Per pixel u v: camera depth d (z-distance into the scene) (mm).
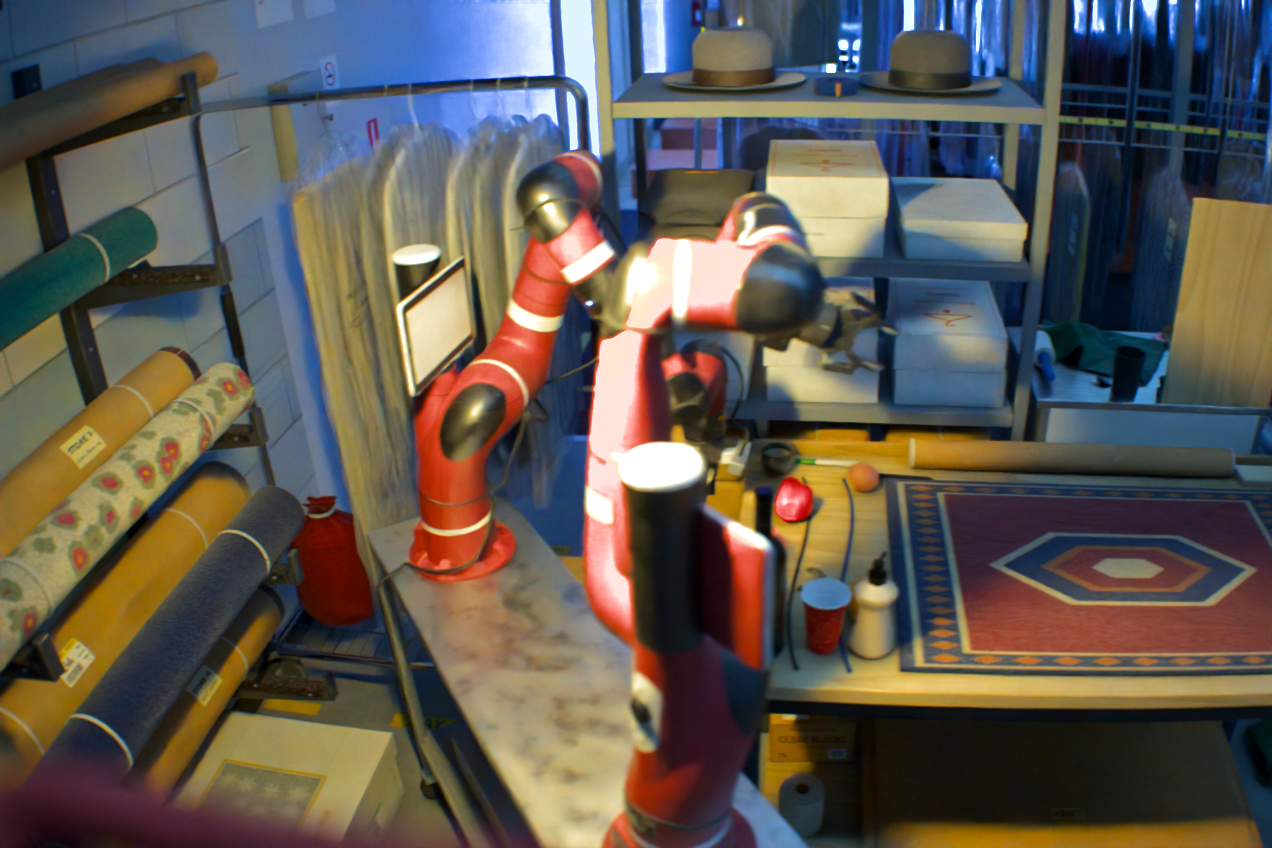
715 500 2438
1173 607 1660
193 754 2029
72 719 1509
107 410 1785
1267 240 1878
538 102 5361
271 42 2597
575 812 1374
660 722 1122
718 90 2053
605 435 1198
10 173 1651
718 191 2221
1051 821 1911
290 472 2878
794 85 2087
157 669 1657
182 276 1766
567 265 1593
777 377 2237
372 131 3311
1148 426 2123
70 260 1622
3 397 1689
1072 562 1800
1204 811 1873
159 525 2008
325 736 2310
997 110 1858
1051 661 1567
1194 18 3501
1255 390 2040
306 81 2697
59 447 1650
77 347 1874
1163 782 1963
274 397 2770
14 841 171
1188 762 2002
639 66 2294
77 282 1631
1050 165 1890
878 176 2004
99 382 1936
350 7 3058
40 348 1793
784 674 1594
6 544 1464
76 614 1733
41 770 179
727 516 2457
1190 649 1559
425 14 3693
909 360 2175
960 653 1603
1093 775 2008
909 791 2022
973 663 1579
